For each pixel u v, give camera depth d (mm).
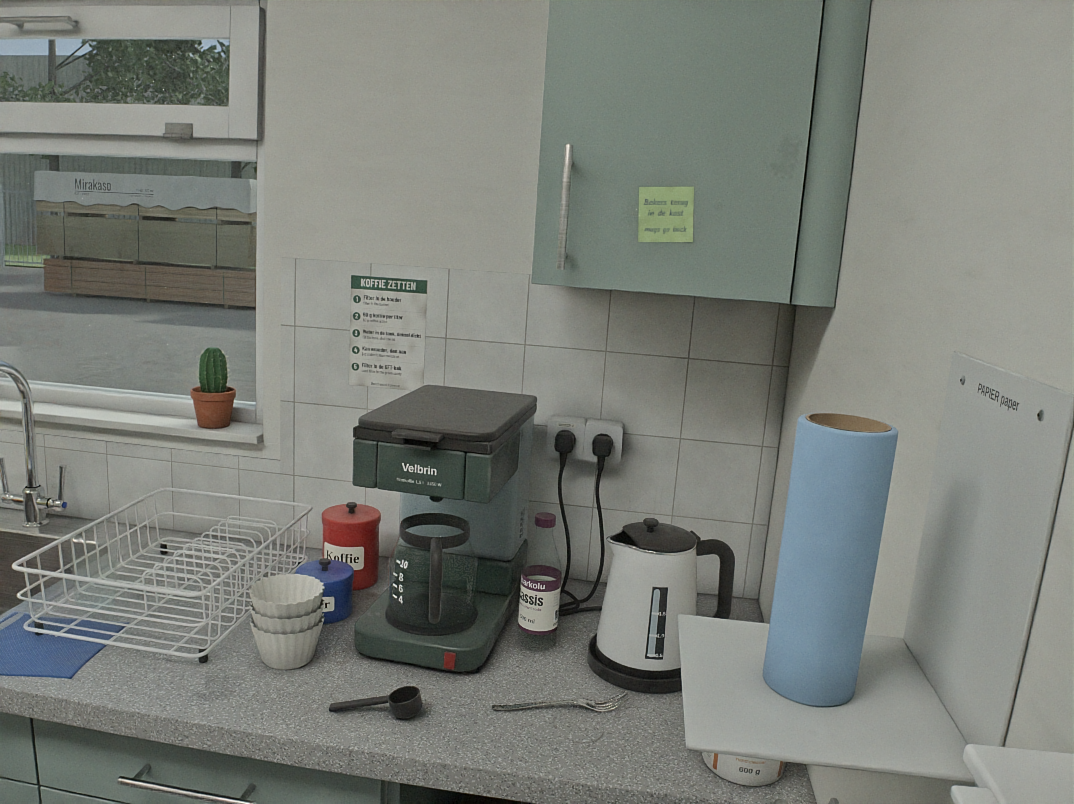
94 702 1078
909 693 641
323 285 1554
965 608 608
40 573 1177
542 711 1144
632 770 1024
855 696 633
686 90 1109
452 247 1515
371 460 1191
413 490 1186
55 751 1149
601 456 1469
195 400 1630
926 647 678
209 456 1655
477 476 1162
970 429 632
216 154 1612
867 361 963
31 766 1161
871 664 685
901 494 797
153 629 1241
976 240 663
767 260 1138
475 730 1088
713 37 1091
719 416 1500
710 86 1104
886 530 833
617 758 1047
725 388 1489
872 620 849
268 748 1047
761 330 1460
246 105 1561
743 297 1152
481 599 1376
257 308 1663
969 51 706
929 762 551
